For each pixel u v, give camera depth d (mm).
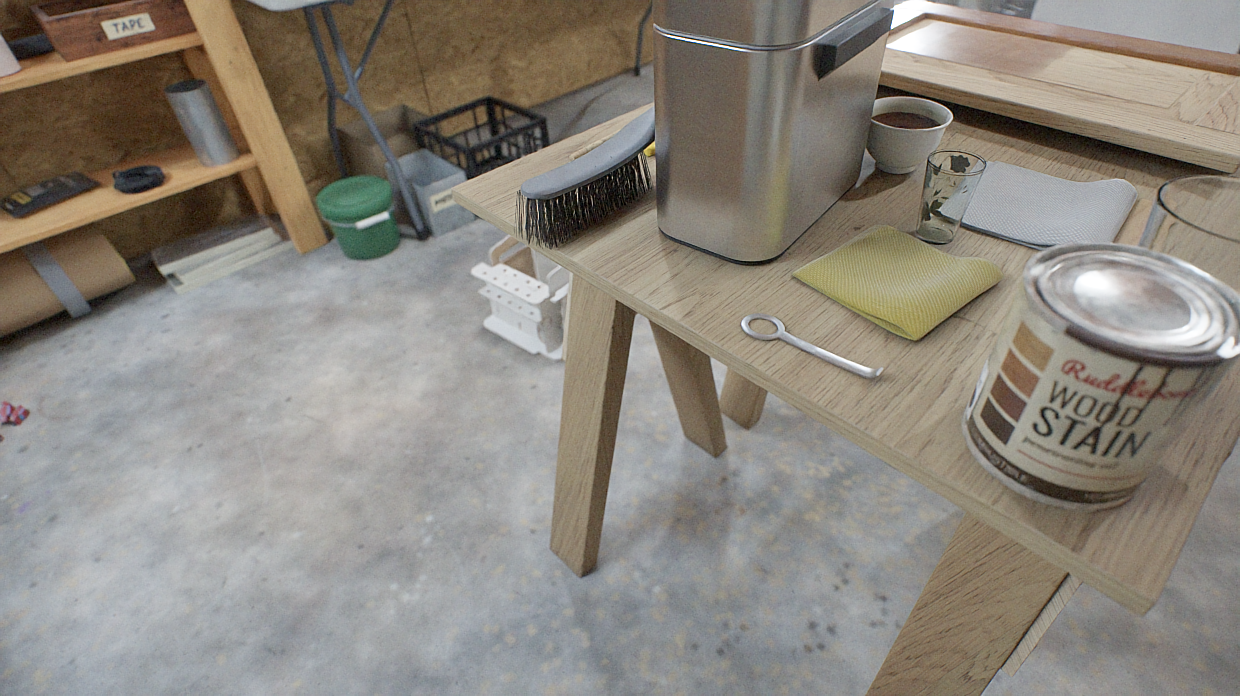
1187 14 2304
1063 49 897
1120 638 1046
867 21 550
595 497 1069
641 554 1195
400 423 1464
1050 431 378
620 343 922
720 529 1226
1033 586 587
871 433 456
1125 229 623
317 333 1716
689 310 567
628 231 667
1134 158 735
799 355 518
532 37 2640
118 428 1490
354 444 1423
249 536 1260
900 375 497
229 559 1225
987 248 616
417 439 1426
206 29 1587
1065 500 401
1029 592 591
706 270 610
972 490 417
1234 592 1094
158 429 1483
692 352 1079
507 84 2658
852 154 665
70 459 1427
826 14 496
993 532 598
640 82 2968
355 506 1302
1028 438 392
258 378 1596
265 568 1207
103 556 1241
